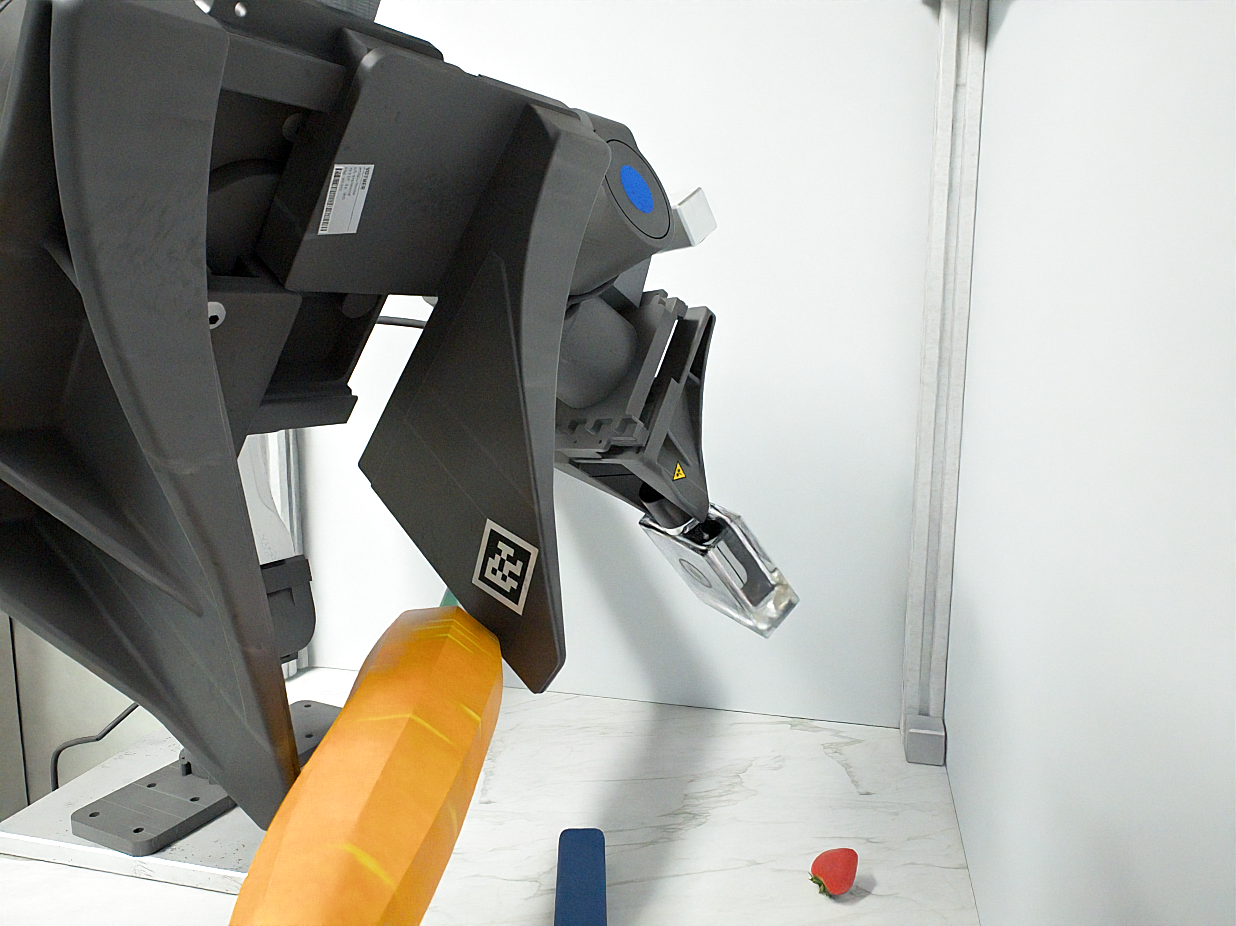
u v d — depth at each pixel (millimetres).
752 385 736
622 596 789
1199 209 230
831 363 719
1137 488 269
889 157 687
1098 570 306
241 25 153
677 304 501
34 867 553
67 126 117
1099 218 323
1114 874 275
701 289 735
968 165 647
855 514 731
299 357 226
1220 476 210
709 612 773
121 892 530
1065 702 341
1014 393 472
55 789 676
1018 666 431
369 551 842
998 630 488
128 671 154
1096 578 307
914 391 707
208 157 132
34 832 565
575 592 799
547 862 561
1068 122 377
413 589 837
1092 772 302
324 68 161
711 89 710
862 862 563
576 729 744
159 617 151
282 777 142
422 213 193
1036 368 420
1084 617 320
